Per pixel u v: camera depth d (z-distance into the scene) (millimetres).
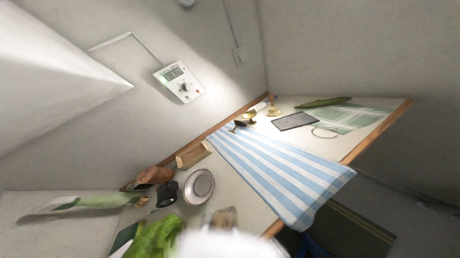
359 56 288
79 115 276
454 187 405
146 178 361
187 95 374
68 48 149
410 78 263
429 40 210
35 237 264
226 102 521
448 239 449
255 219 229
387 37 237
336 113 345
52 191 349
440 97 257
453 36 193
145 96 329
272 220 216
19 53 59
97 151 352
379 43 250
